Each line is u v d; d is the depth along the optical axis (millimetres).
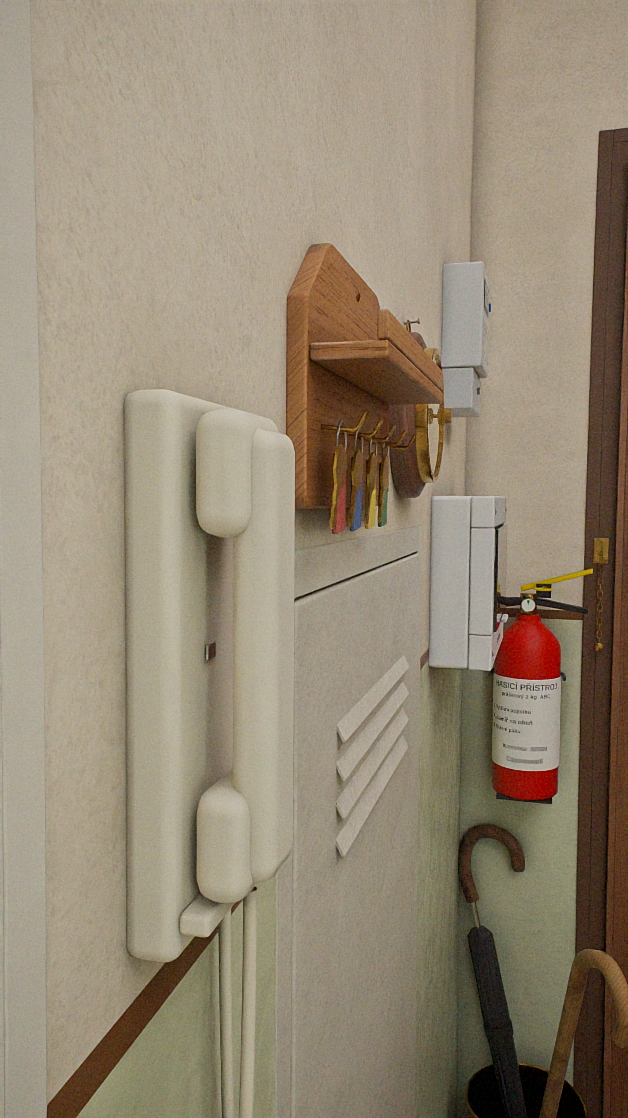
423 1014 1147
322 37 556
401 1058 957
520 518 1519
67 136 274
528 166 1479
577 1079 1553
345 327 584
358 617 692
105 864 309
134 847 321
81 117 281
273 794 324
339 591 627
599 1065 1541
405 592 913
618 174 1440
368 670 735
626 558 1459
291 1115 545
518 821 1554
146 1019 345
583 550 1495
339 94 601
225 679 361
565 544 1502
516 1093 1493
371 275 719
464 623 1105
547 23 1457
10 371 241
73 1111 293
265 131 454
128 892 324
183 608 318
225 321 406
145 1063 345
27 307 248
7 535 241
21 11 243
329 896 620
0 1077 246
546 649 1422
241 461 309
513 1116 1488
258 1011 480
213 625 346
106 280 299
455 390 1160
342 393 581
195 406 325
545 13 1457
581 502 1491
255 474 313
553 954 1553
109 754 309
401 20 818
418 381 598
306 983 565
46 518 267
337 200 603
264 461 313
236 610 320
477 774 1568
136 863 321
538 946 1559
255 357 447
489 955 1523
